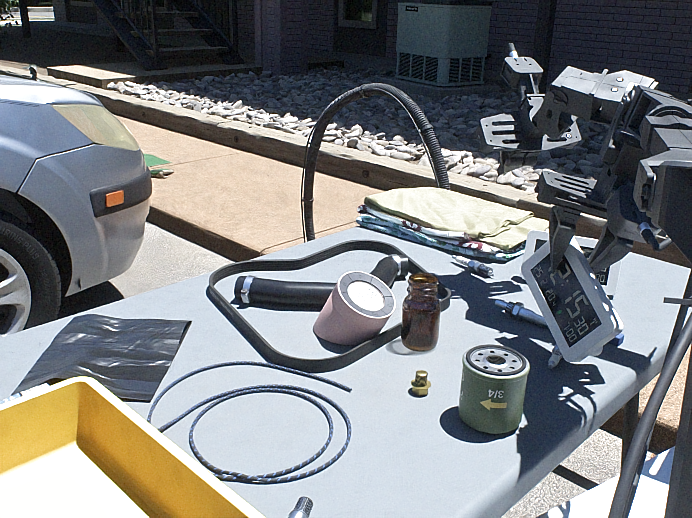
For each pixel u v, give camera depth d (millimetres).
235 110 5250
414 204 1350
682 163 406
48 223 2275
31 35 12266
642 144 623
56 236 2284
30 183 1975
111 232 2251
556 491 1731
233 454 669
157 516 583
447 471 654
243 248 3056
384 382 799
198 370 806
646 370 860
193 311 958
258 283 972
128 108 5708
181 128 5226
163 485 581
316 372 814
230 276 1075
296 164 4391
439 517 597
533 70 974
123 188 2250
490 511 627
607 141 733
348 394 773
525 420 735
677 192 413
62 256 2295
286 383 791
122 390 759
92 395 650
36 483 617
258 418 726
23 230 2005
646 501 772
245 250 3047
